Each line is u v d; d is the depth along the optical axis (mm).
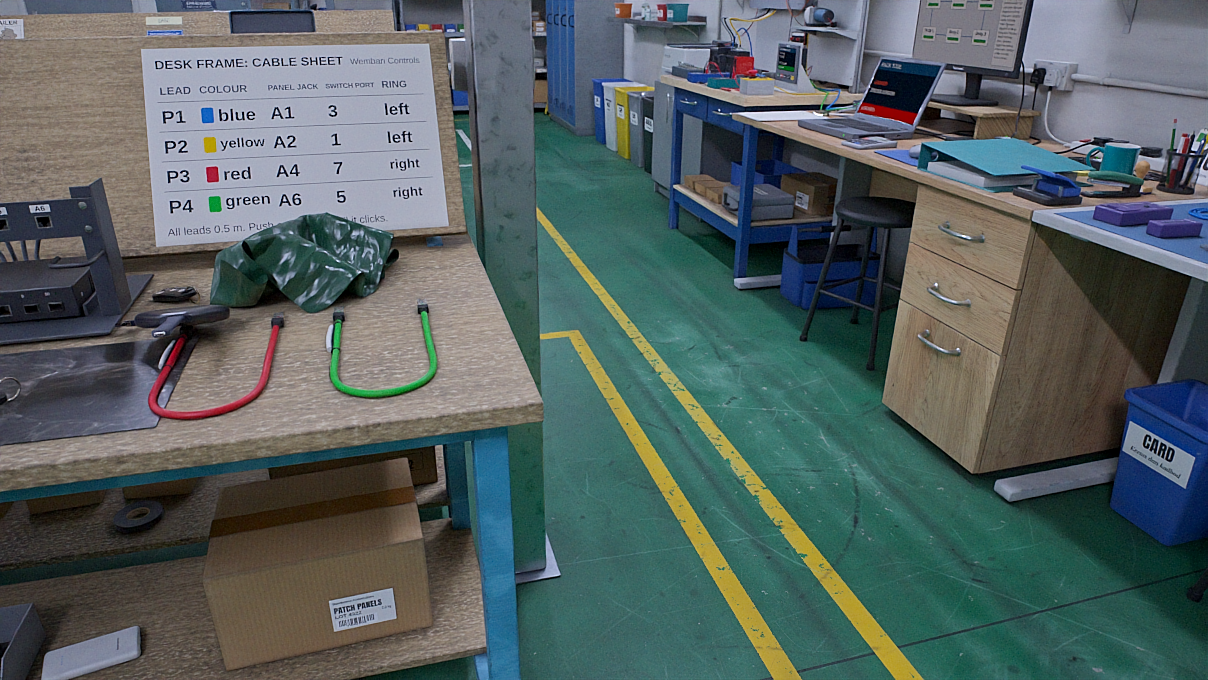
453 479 1506
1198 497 1714
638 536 1814
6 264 964
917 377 2181
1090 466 2020
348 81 1190
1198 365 1936
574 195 4935
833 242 2692
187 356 832
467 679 1427
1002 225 1814
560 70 7360
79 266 843
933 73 2512
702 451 2157
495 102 1280
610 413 2351
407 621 1292
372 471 1408
